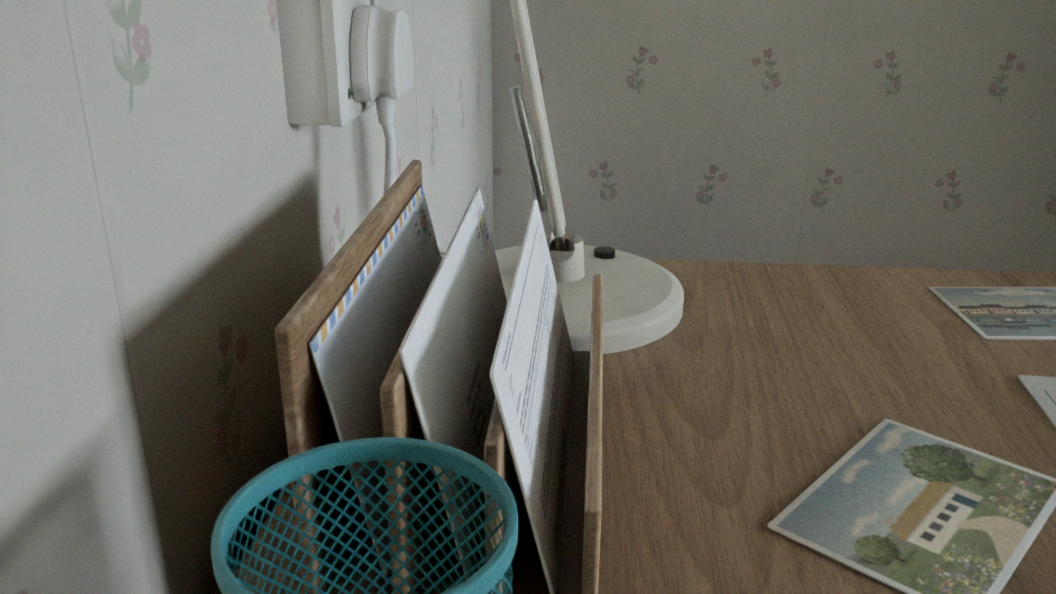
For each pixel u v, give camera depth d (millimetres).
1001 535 394
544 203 606
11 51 251
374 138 662
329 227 558
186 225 362
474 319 427
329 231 558
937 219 1400
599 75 1358
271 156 454
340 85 466
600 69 1354
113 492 313
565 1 1321
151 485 341
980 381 530
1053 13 1275
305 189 509
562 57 1352
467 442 374
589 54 1347
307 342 312
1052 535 396
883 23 1298
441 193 960
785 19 1307
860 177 1385
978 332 591
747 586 364
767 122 1364
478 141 1243
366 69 474
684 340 579
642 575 370
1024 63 1304
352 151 604
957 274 693
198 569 385
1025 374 539
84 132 288
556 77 1364
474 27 1163
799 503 414
